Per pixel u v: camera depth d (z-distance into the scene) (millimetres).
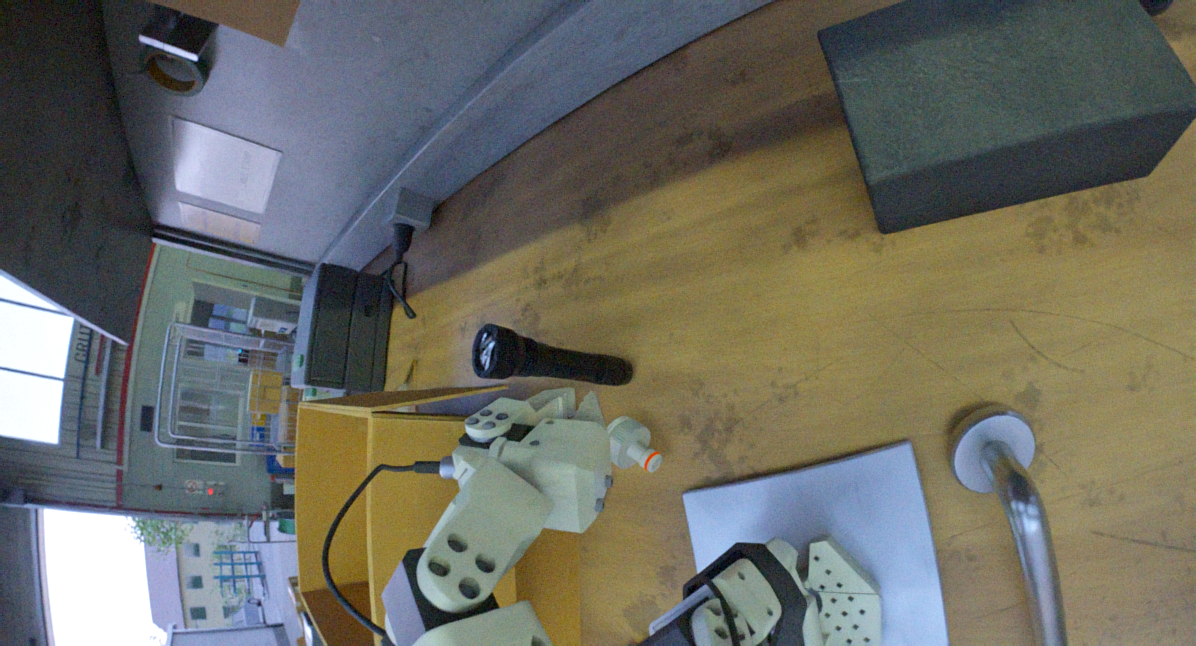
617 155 424
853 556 204
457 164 586
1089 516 127
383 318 760
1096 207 149
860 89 190
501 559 106
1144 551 98
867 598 180
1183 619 68
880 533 197
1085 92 109
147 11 229
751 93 328
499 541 111
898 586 182
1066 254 161
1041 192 166
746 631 130
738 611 143
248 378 5082
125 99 325
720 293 317
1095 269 148
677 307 341
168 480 3771
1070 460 143
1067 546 132
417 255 743
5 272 163
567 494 157
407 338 703
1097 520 123
